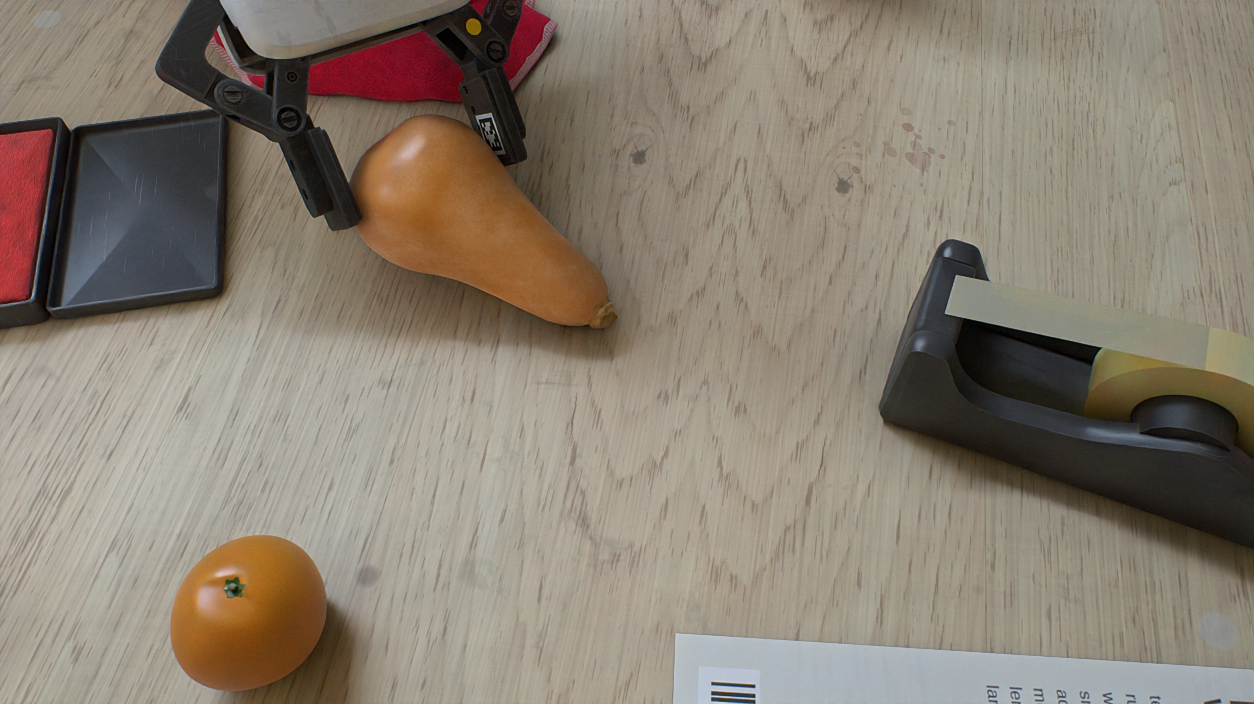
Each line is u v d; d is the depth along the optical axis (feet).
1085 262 1.465
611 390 1.344
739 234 1.489
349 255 1.463
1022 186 1.543
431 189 1.275
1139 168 1.564
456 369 1.360
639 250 1.471
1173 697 1.133
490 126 1.386
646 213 1.509
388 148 1.294
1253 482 1.125
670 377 1.356
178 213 1.490
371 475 1.275
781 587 1.200
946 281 1.223
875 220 1.505
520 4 1.387
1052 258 1.468
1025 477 1.280
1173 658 1.158
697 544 1.229
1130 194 1.535
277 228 1.489
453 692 1.132
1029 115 1.624
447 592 1.194
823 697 1.130
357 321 1.401
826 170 1.558
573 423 1.317
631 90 1.649
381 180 1.278
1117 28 1.738
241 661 1.024
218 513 1.246
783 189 1.536
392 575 1.205
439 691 1.133
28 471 1.275
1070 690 1.136
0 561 1.211
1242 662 1.156
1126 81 1.668
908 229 1.496
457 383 1.349
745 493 1.265
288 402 1.331
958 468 1.286
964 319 1.320
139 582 1.198
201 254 1.449
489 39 1.350
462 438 1.304
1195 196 1.534
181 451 1.292
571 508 1.253
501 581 1.202
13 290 1.369
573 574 1.207
